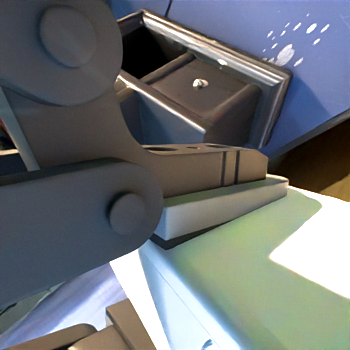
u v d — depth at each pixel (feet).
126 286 0.214
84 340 0.176
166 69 1.015
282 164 2.396
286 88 0.915
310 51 0.821
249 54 0.960
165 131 0.967
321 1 0.728
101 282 1.361
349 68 0.773
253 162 0.183
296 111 0.974
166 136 0.983
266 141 1.120
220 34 1.015
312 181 1.308
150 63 1.322
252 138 1.120
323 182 1.208
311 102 0.913
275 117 1.016
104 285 1.361
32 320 1.256
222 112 0.863
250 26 0.912
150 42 1.228
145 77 0.985
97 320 1.334
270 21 0.855
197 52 1.059
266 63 0.923
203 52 1.040
